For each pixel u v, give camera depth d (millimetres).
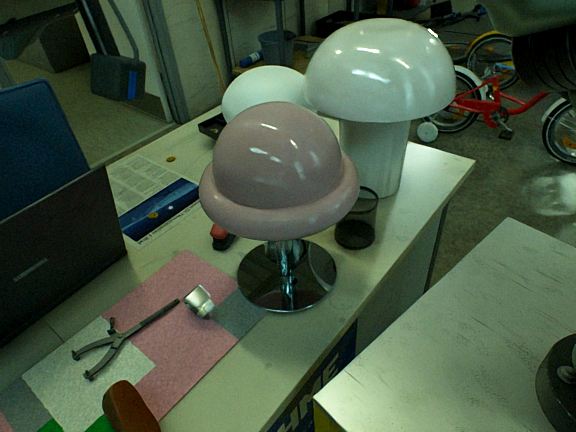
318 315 694
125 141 2814
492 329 636
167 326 696
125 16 2582
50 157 1384
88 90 3573
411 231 832
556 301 666
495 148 2406
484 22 4142
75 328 711
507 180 2168
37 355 675
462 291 695
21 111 1273
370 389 579
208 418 576
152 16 2478
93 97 3446
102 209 708
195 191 992
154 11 2440
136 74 246
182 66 2737
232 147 543
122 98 243
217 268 794
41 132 1336
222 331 680
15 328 694
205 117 1293
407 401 562
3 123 1260
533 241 770
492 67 2210
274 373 620
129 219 929
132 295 754
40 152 1361
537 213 1957
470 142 2476
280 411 594
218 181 573
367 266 769
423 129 2446
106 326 706
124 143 2793
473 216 1975
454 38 3850
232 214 550
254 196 540
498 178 2186
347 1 3842
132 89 247
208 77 2943
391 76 679
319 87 741
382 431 535
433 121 2577
